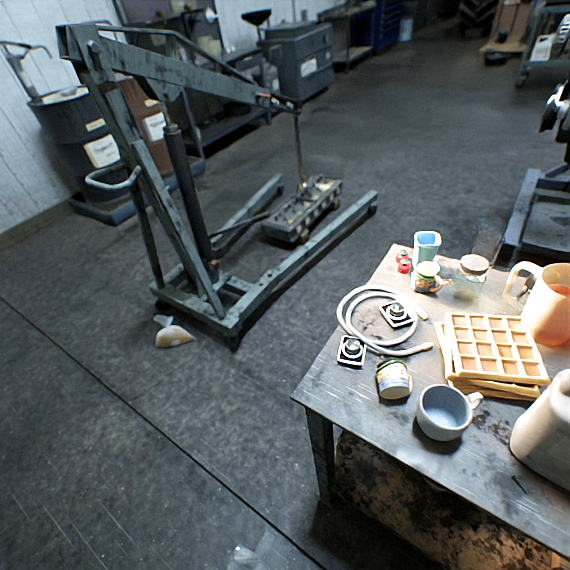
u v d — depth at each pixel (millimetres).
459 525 1010
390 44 7507
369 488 1111
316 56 4864
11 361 2059
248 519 1296
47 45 2874
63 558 1283
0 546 1340
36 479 1515
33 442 1648
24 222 3144
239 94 1681
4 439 1681
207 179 3607
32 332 2223
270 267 2388
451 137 3567
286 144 4036
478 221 2458
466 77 5030
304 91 4903
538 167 2895
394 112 4346
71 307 2356
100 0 3081
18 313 2416
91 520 1365
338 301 2064
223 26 4245
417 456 603
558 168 2346
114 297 2374
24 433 1691
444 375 709
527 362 643
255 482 1388
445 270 935
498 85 4578
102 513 1379
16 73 2436
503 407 646
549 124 1725
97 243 2941
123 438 1602
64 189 3353
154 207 1545
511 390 627
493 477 565
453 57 5988
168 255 2664
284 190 3198
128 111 1248
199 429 1585
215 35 4130
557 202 2268
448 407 637
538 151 3100
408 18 7371
